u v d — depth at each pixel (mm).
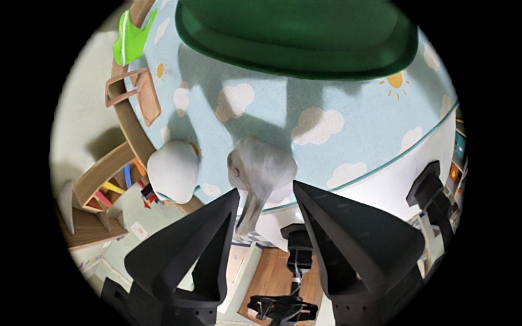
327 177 105
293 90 75
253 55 63
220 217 54
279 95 81
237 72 79
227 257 51
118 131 238
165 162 85
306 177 113
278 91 79
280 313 101
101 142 167
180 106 113
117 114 129
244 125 104
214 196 194
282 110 87
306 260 320
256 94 86
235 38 56
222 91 92
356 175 92
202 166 160
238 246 3242
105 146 197
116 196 262
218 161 142
